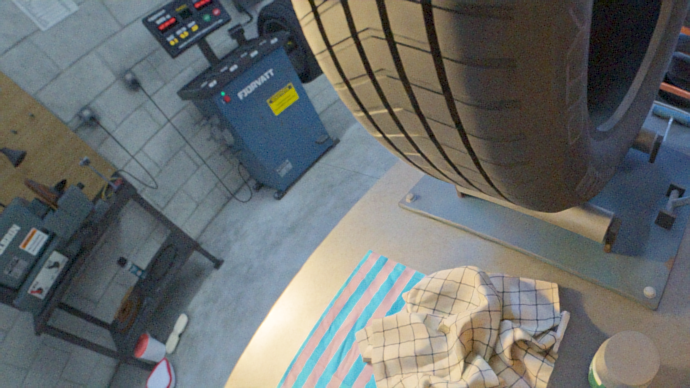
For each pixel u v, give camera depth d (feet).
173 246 4.308
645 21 1.382
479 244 1.628
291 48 4.137
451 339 1.383
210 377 4.166
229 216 5.548
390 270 1.566
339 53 0.443
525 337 1.280
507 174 0.715
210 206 5.332
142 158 3.265
